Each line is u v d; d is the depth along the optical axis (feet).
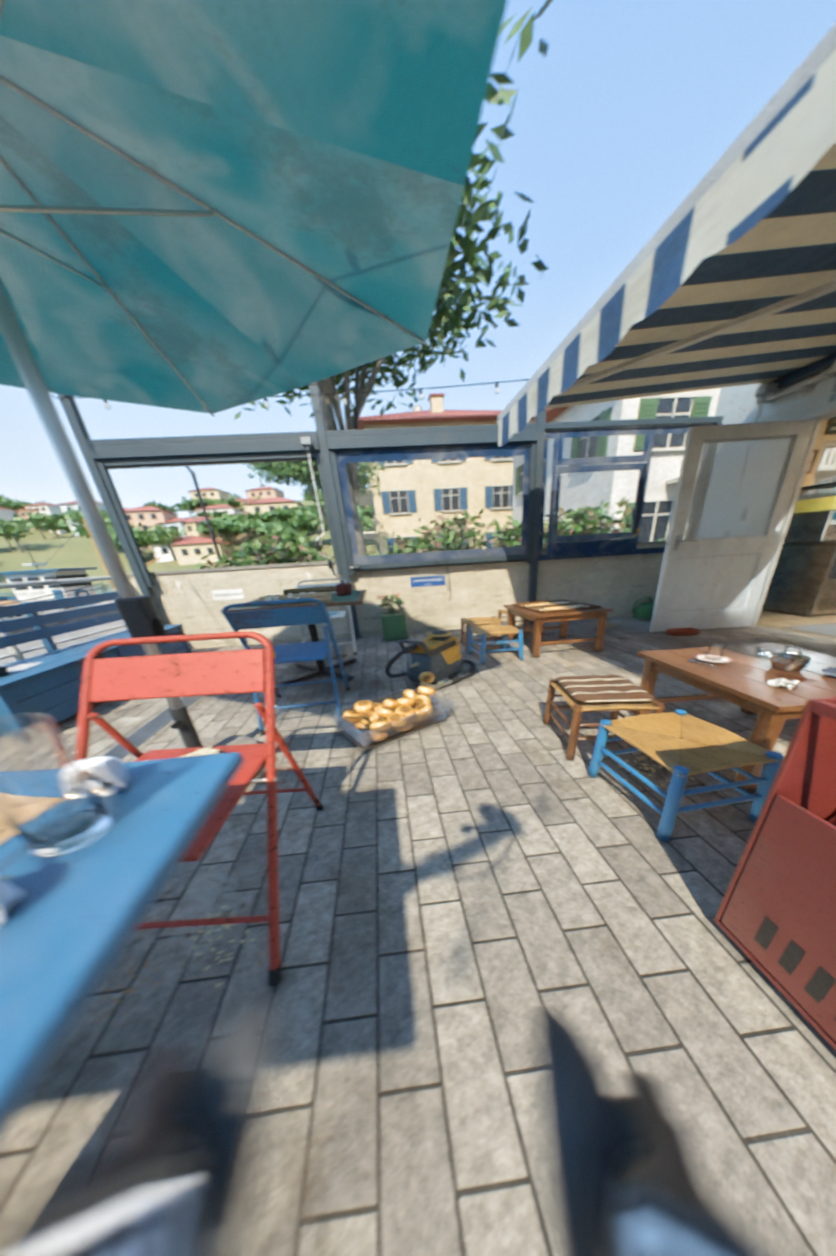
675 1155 0.188
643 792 3.810
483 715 5.833
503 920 2.580
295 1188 1.526
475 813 3.654
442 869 3.028
